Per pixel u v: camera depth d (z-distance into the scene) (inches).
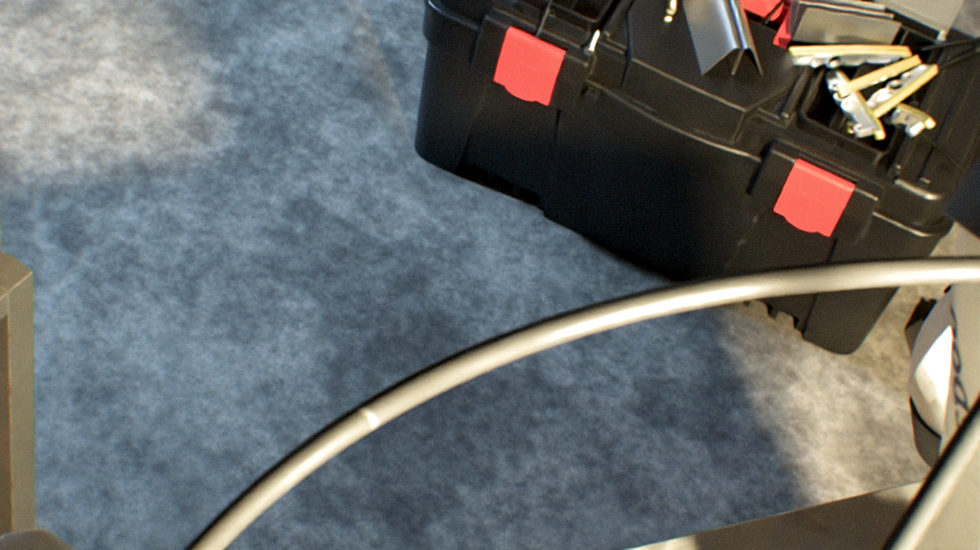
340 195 90.86
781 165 81.86
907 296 93.00
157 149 90.62
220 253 87.89
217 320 85.83
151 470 81.11
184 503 80.50
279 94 93.70
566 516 83.12
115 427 81.98
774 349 89.93
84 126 90.68
